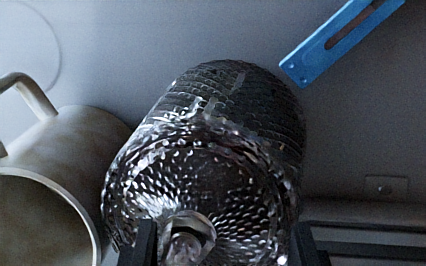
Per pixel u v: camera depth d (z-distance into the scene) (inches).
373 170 14.44
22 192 15.06
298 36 13.54
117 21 14.14
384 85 13.62
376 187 14.51
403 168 14.29
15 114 15.56
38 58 14.85
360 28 12.72
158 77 14.49
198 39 13.96
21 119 15.59
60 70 14.87
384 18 12.61
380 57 13.40
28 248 14.24
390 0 12.47
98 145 13.48
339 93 13.87
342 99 13.91
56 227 15.16
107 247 12.54
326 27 12.81
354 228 14.23
